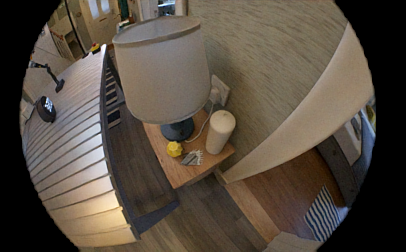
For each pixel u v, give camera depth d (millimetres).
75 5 1143
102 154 267
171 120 260
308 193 834
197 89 247
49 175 188
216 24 274
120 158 1097
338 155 767
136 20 1316
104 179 231
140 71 177
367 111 758
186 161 441
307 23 98
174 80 202
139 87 200
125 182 966
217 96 413
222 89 392
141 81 190
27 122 270
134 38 248
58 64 1102
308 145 180
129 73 183
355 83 63
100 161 265
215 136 329
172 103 232
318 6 62
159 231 733
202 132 514
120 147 1164
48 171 191
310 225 589
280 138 241
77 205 169
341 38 60
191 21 229
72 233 106
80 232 119
